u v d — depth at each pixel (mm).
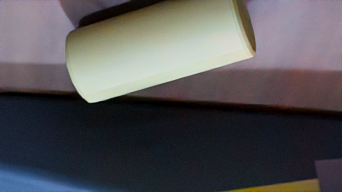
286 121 303
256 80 296
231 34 239
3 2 260
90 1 261
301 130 301
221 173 281
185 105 307
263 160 288
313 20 272
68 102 293
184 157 284
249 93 302
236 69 291
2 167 270
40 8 262
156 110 297
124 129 288
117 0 261
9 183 271
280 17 270
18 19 266
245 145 292
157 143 286
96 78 252
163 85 296
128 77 251
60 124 285
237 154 288
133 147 283
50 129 283
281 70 292
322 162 83
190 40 242
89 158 277
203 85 297
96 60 250
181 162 282
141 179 274
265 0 264
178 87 298
